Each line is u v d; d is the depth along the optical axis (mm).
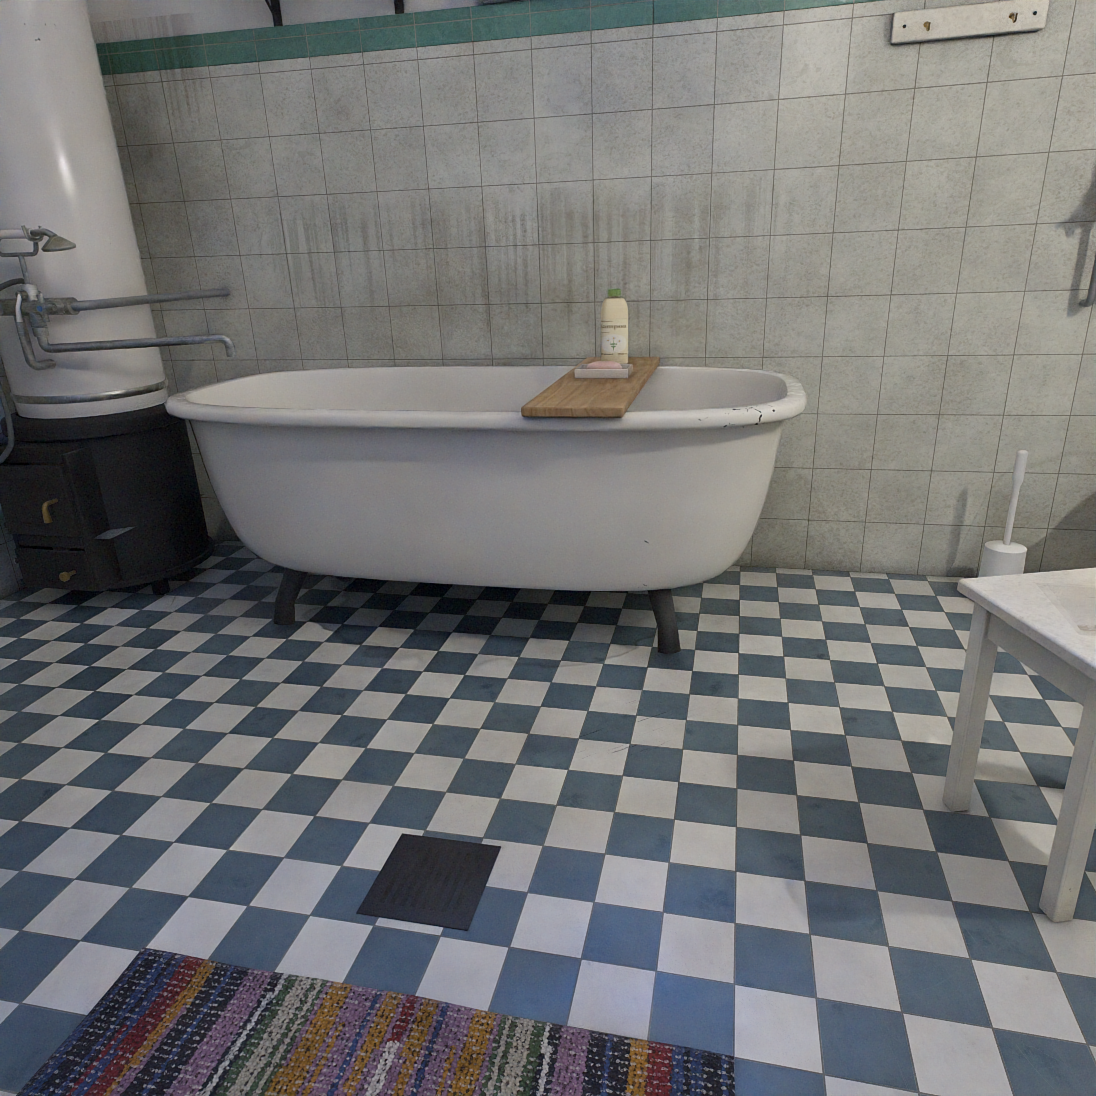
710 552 1718
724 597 2141
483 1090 911
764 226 2014
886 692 1671
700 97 1947
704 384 2076
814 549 2276
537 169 2085
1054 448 2048
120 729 1643
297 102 2160
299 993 1038
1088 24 1742
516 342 2256
